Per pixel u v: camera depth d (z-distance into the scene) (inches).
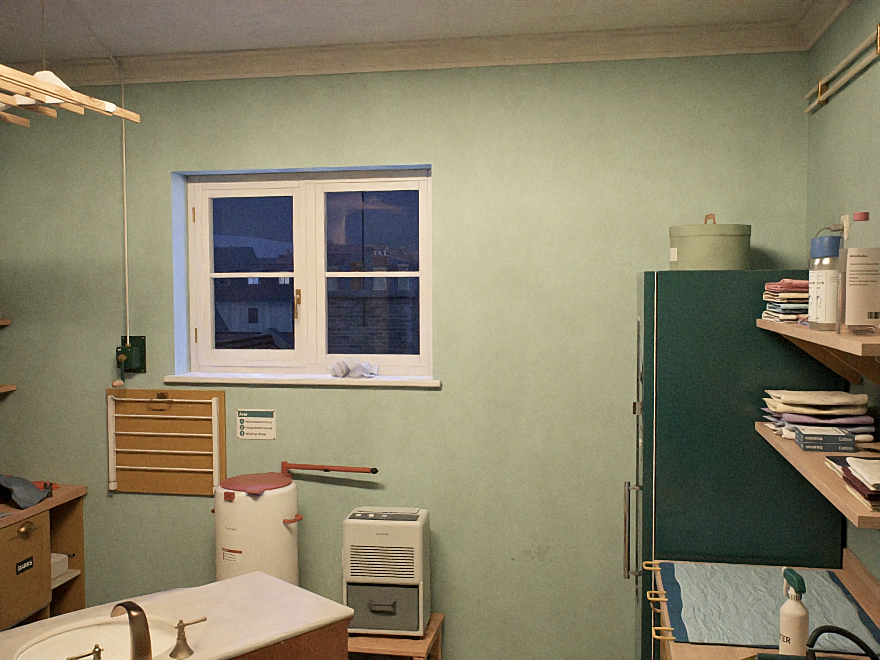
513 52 144.20
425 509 146.85
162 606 100.76
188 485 158.91
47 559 151.93
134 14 130.14
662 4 126.45
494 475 149.41
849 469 76.53
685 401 116.89
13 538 143.60
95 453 162.72
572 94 143.92
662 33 138.45
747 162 139.55
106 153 159.32
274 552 141.57
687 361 116.58
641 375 121.74
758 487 115.75
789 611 84.34
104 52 151.35
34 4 125.33
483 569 150.57
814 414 105.09
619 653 147.10
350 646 138.21
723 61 139.44
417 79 148.41
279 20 133.39
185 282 162.85
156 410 159.30
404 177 155.89
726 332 115.50
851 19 113.80
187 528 160.14
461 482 150.51
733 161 139.92
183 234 161.97
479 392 149.17
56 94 96.17
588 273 144.89
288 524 143.51
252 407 156.69
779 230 139.19
